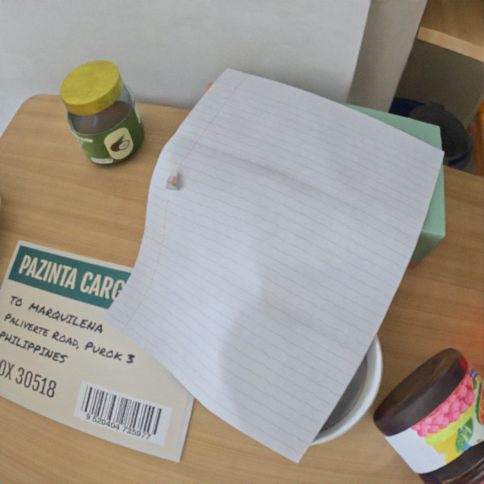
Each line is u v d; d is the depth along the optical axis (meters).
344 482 0.287
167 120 0.439
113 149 0.384
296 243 0.305
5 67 0.482
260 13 0.342
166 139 0.428
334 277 0.297
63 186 0.408
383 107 0.462
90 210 0.395
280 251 0.306
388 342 0.336
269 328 0.283
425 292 0.353
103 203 0.398
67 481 0.286
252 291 0.299
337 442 0.302
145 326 0.342
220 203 0.314
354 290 0.292
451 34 0.337
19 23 0.397
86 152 0.391
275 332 0.282
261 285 0.298
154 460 0.298
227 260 0.320
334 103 0.349
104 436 0.304
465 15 0.355
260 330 0.283
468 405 0.230
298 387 0.267
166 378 0.326
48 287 0.359
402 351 0.332
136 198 0.399
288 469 0.294
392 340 0.336
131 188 0.404
